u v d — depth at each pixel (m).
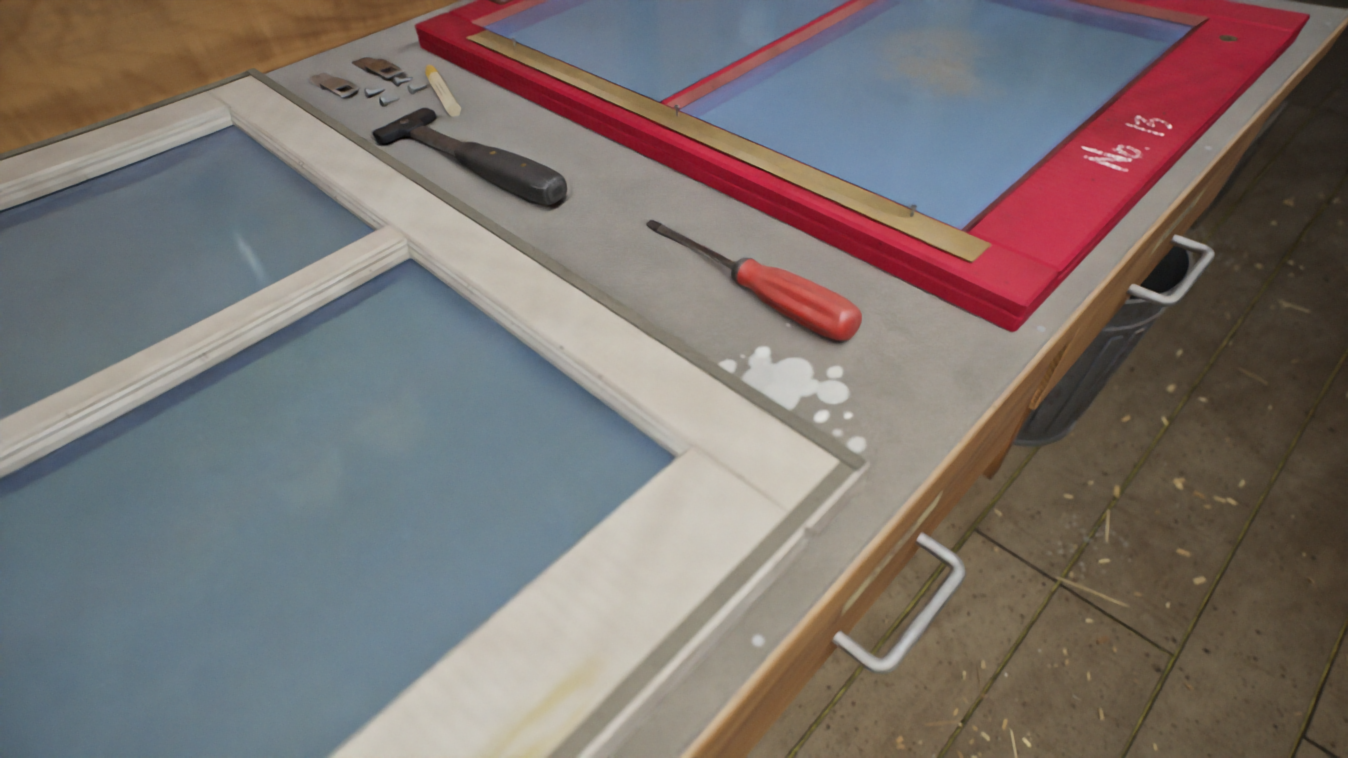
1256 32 0.688
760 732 0.446
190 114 0.663
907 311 0.501
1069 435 1.469
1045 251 0.494
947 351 0.474
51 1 0.659
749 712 0.377
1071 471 1.412
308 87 0.779
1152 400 1.519
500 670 0.308
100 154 0.625
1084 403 1.360
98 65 0.702
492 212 0.606
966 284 0.484
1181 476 1.394
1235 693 1.132
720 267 0.543
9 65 0.661
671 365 0.423
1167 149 0.569
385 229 0.529
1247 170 2.047
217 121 0.671
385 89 0.764
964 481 0.530
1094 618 1.217
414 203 0.549
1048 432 1.419
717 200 0.601
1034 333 0.481
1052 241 0.501
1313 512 1.332
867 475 0.413
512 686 0.303
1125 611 1.223
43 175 0.606
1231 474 1.392
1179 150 0.578
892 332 0.488
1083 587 1.251
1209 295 1.721
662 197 0.608
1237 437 1.449
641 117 0.645
